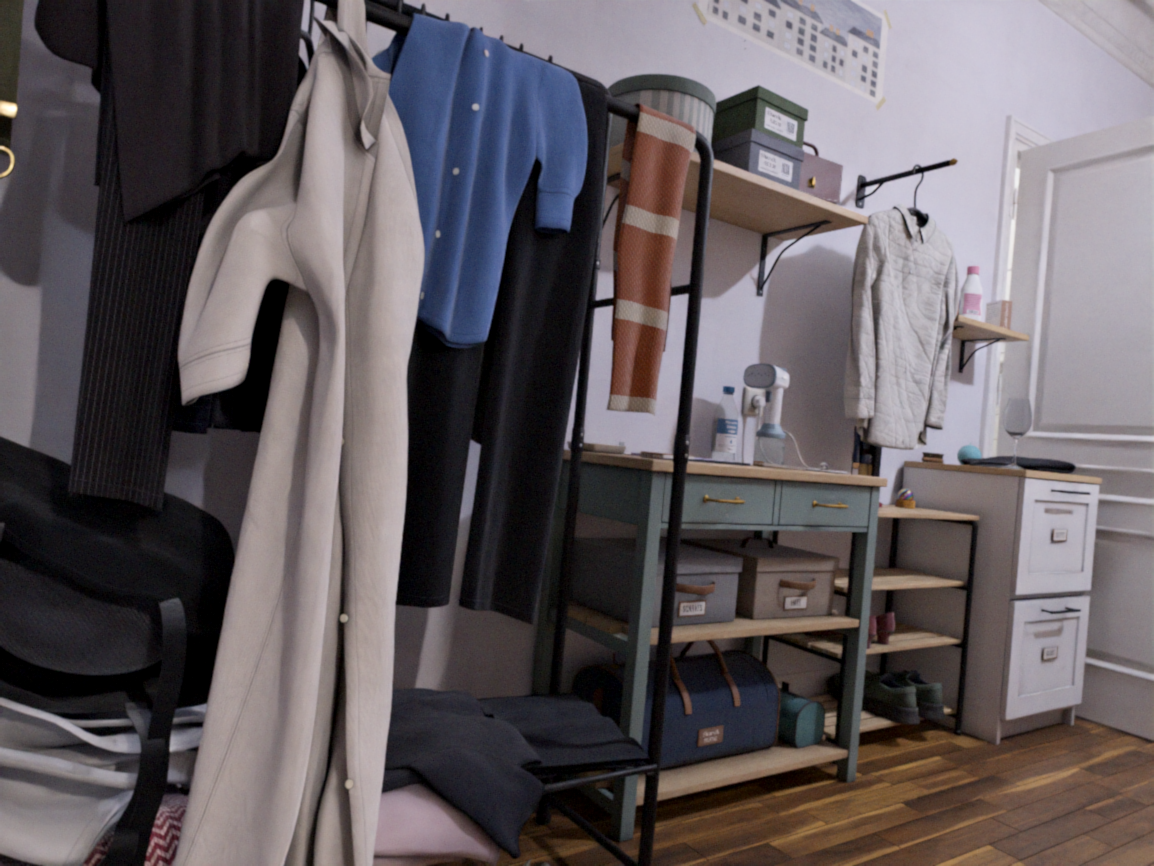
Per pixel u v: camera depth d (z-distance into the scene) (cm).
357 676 91.6
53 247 140.1
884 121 267.7
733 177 190.9
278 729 86.5
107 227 88.0
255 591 91.1
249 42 96.4
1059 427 294.1
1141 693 263.6
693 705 182.8
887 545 277.9
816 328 252.8
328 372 87.9
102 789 98.5
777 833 173.1
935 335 249.1
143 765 88.7
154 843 93.3
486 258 112.9
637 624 163.9
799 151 202.1
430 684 183.5
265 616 90.9
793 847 167.5
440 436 114.2
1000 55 305.4
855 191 260.8
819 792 196.7
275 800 83.3
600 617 179.8
